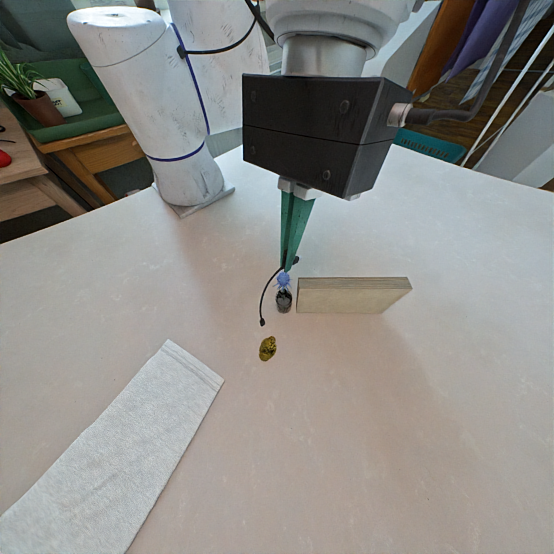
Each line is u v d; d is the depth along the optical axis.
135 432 0.303
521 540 0.252
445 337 0.361
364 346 0.357
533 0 0.977
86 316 0.410
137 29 0.345
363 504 0.261
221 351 0.361
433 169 0.621
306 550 0.246
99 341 0.382
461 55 1.127
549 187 1.647
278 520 0.256
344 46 0.133
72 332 0.394
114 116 0.825
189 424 0.304
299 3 0.120
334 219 0.531
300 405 0.314
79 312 0.415
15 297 0.439
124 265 0.475
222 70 0.414
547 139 1.343
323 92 0.138
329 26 0.124
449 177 0.596
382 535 0.250
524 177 1.506
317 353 0.353
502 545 0.249
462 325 0.372
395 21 0.130
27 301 0.433
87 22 0.341
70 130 0.781
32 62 0.841
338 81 0.130
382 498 0.263
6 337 0.395
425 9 0.997
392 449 0.286
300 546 0.247
